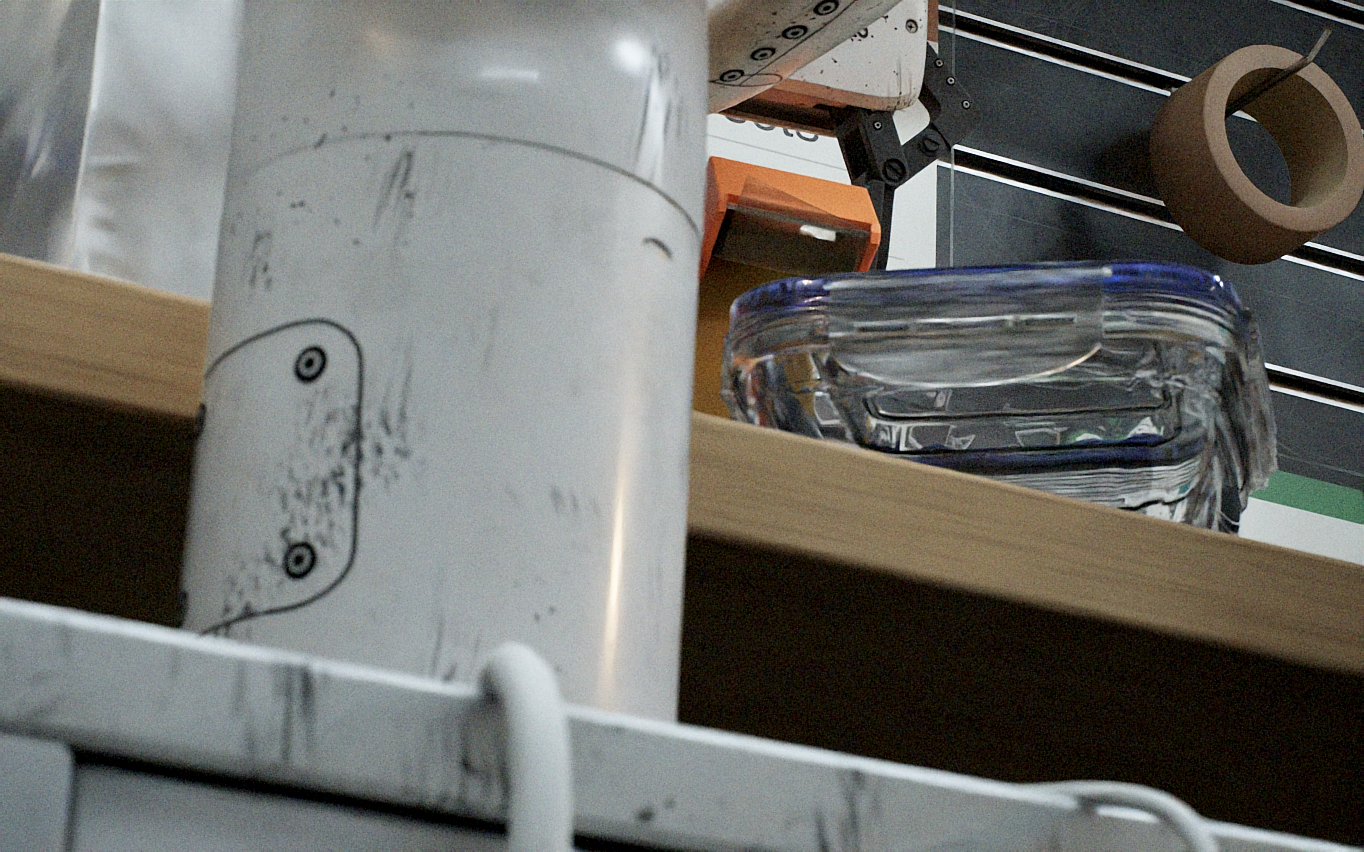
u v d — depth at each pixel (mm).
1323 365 1794
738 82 1117
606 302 645
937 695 944
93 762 418
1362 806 1028
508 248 638
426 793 428
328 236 643
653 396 650
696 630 901
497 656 425
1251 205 1693
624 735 442
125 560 871
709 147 1660
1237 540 905
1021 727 968
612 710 622
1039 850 464
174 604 902
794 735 987
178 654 419
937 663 917
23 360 767
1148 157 1783
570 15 666
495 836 433
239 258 659
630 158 658
